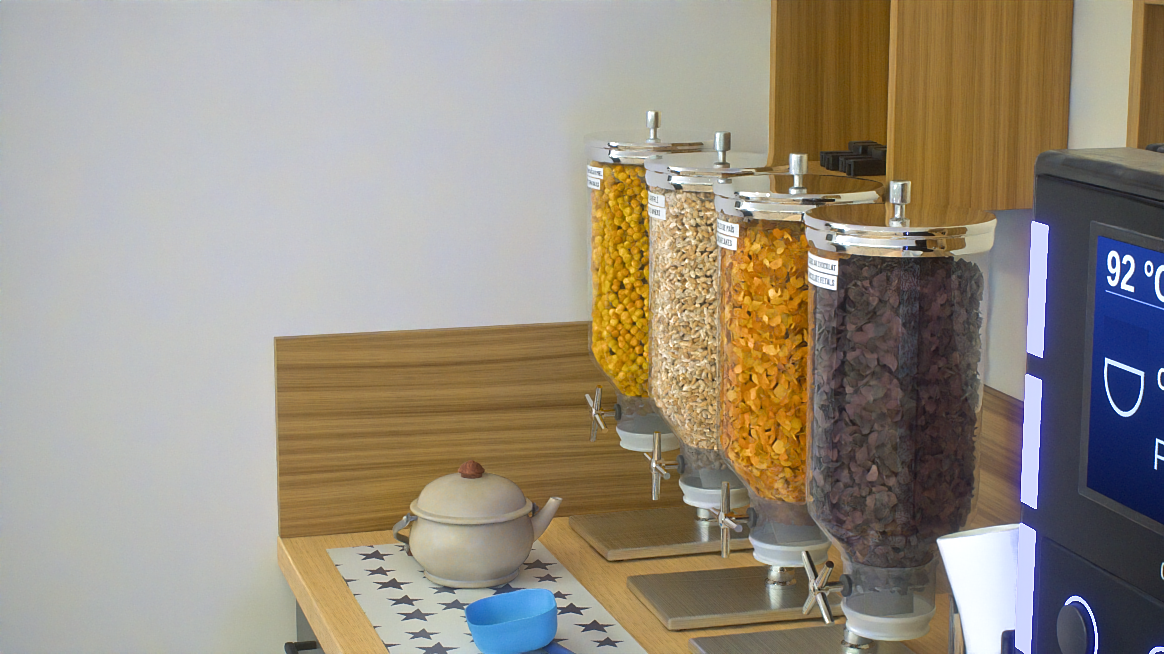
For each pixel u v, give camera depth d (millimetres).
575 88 2846
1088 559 1080
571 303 2897
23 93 2653
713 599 2515
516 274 2868
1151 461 1015
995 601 1597
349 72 2760
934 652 2389
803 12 2553
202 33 2700
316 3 2733
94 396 2742
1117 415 1043
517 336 2863
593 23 2838
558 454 2907
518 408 2880
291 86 2743
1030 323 1126
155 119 2703
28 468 2734
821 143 2589
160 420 2770
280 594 2855
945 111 2256
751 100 2917
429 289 2839
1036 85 2280
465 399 2858
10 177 2666
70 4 2650
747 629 2465
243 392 2794
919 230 1918
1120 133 2200
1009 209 2297
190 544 2809
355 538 2823
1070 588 1095
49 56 2654
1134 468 1030
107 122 2687
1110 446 1050
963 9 2242
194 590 2821
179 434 2780
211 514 2810
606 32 2845
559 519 2914
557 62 2833
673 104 2888
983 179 2282
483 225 2844
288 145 2754
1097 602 1070
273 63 2731
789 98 2567
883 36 2587
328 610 2530
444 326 2853
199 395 2779
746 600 2511
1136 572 1037
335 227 2790
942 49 2243
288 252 2778
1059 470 1105
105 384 2743
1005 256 2453
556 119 2846
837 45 2572
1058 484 1106
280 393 2787
